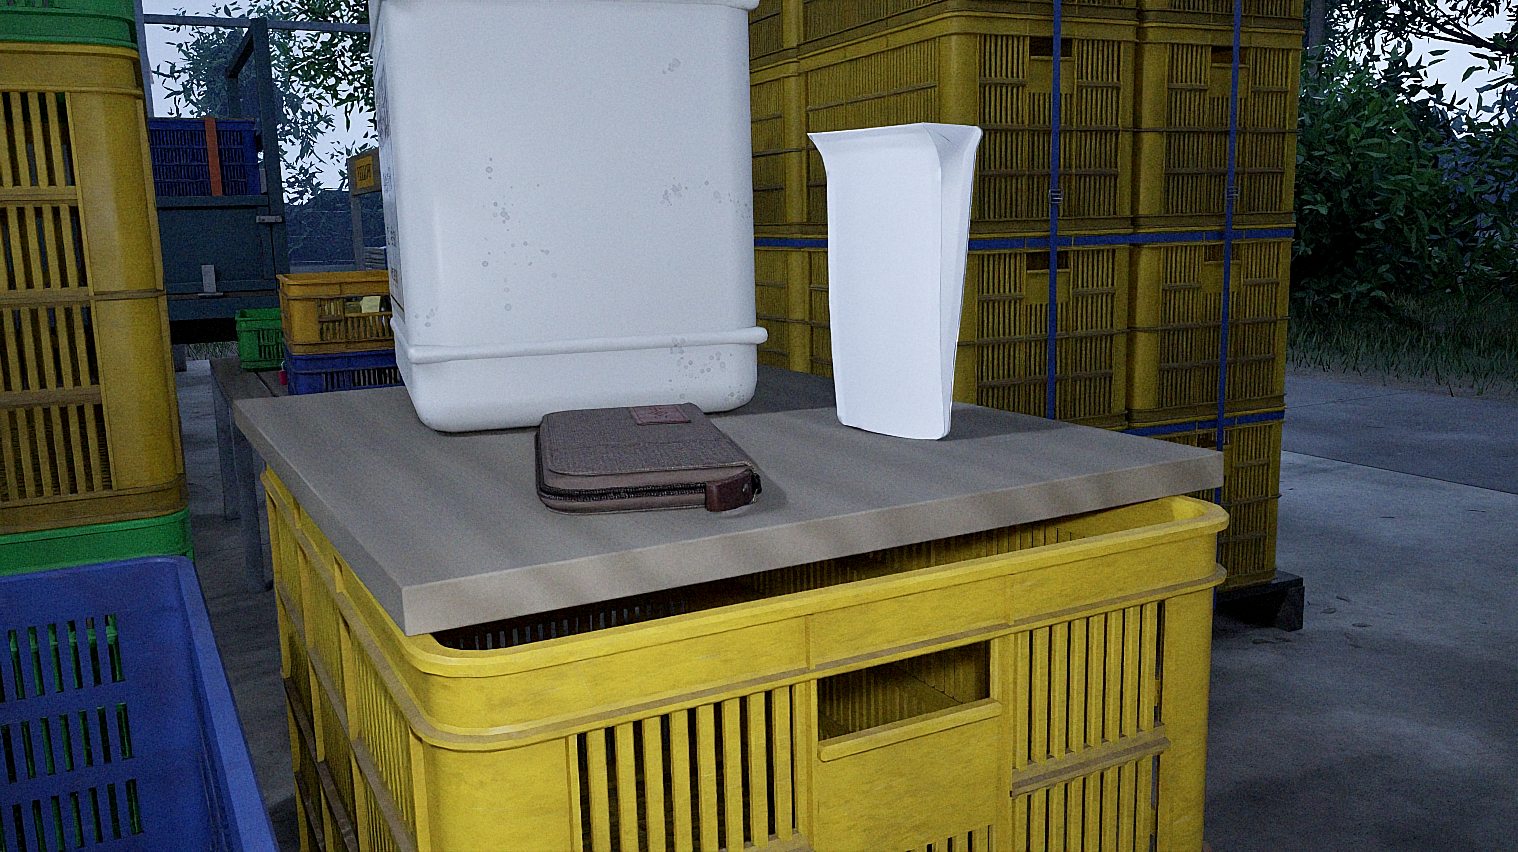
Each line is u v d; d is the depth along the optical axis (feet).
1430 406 17.914
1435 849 5.654
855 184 2.391
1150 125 7.377
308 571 2.519
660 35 2.526
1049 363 7.244
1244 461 8.123
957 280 2.349
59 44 2.987
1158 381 7.672
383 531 1.770
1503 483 12.927
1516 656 8.019
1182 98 7.444
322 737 2.591
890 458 2.209
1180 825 2.070
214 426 18.887
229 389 10.006
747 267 2.681
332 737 2.447
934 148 2.247
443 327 2.477
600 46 2.490
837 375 2.534
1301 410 17.848
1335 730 6.960
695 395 2.682
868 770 1.736
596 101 2.504
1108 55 7.170
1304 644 8.335
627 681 1.529
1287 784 6.325
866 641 1.697
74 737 2.808
